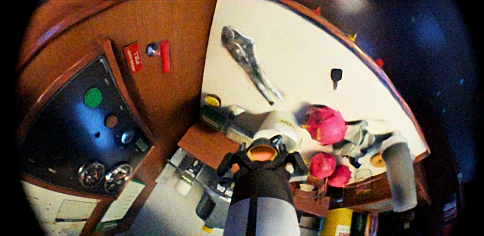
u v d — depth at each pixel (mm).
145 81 235
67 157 72
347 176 379
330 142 283
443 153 269
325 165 381
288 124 346
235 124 532
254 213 94
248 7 235
